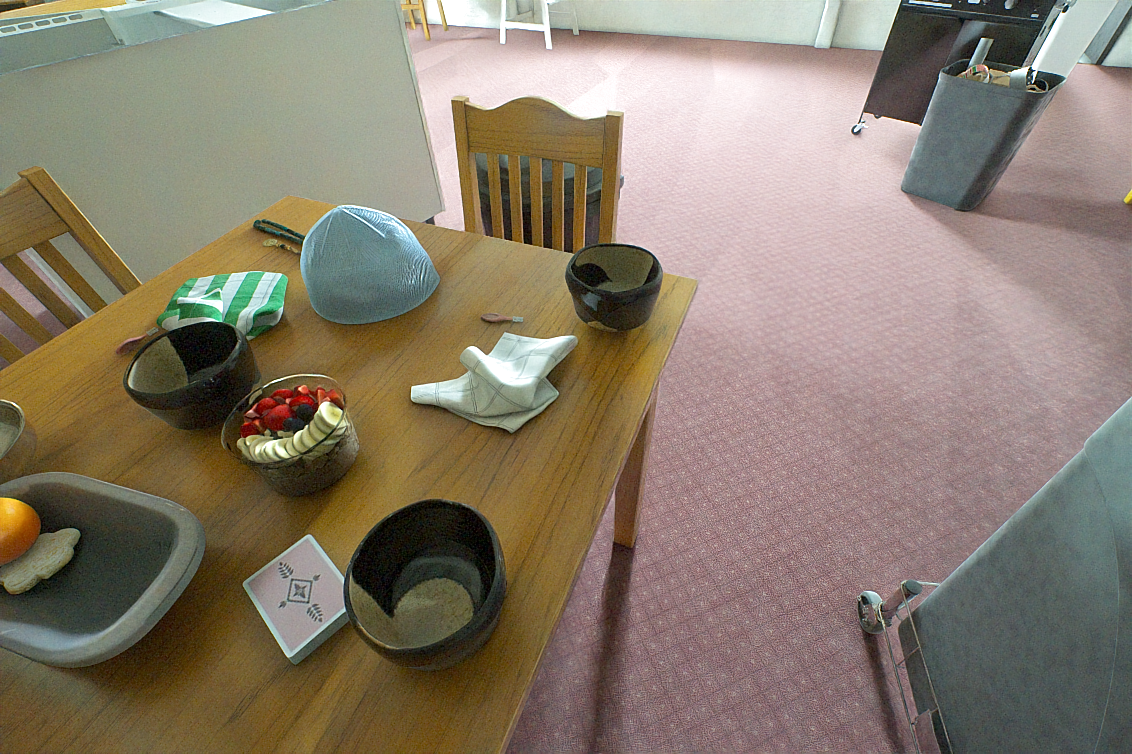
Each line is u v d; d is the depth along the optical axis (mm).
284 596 440
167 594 410
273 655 424
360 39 1705
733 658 1082
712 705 1025
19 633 397
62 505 490
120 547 476
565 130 1004
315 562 461
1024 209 2292
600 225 1090
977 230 2187
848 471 1387
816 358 1687
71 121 1260
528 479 533
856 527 1275
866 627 1085
